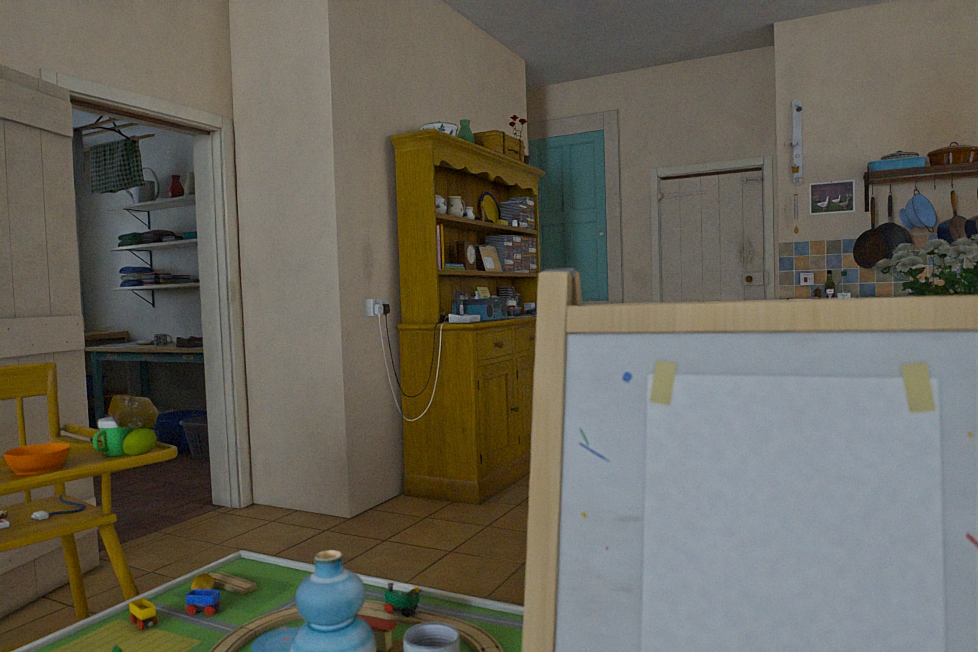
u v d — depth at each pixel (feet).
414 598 4.301
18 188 8.091
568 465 2.705
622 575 2.556
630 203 18.857
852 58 14.759
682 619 2.441
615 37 16.133
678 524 2.497
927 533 2.174
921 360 2.258
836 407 2.339
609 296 19.221
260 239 11.610
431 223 11.819
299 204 11.164
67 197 8.859
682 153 18.126
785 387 2.416
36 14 8.744
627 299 19.069
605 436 2.661
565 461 2.712
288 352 11.476
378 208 11.857
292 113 11.116
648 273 18.752
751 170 17.513
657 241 18.525
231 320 11.649
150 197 17.238
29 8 8.662
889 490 2.236
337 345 10.981
